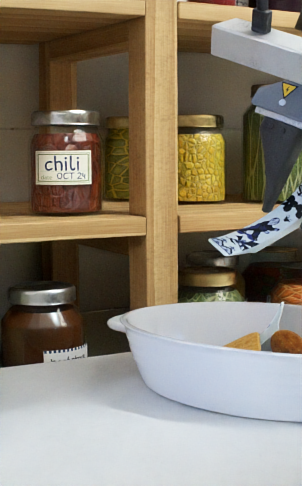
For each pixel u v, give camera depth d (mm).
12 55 1136
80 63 1184
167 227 934
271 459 570
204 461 568
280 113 660
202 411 679
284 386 632
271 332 781
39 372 797
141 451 589
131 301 961
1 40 1088
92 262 1229
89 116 919
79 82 1187
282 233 669
